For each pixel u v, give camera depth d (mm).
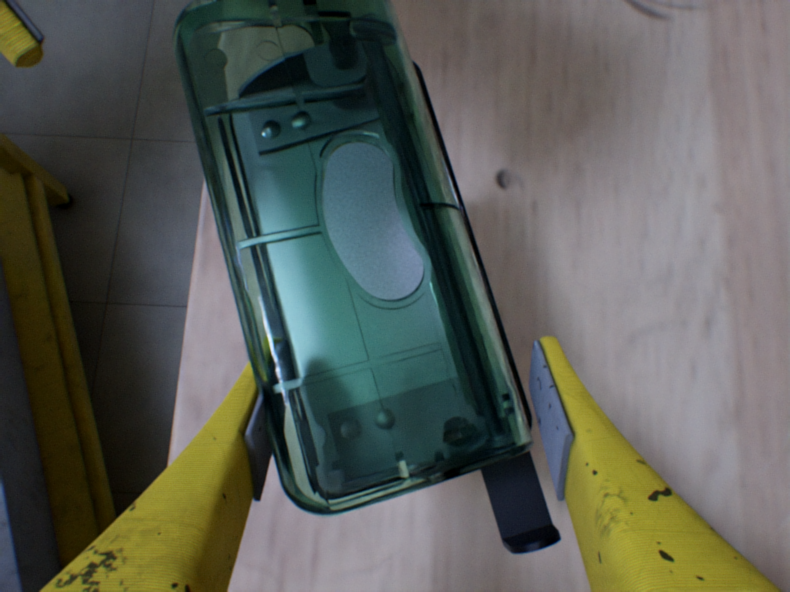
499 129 245
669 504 82
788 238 237
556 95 249
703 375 224
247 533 210
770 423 221
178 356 1089
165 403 1070
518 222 237
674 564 74
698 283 232
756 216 238
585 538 89
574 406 101
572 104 248
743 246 236
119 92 1204
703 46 255
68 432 910
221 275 230
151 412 1066
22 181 1002
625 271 233
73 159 1171
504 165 242
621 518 81
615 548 78
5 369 883
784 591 208
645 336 227
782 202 240
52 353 936
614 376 224
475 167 242
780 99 250
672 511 81
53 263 986
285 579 207
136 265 1125
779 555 211
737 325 229
